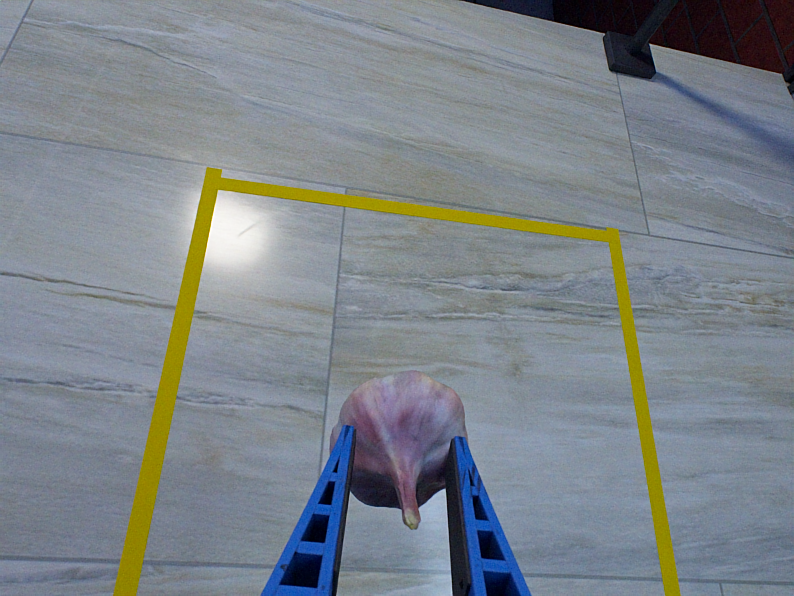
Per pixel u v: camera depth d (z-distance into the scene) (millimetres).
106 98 474
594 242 523
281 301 427
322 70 543
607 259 517
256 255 440
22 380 363
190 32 527
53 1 507
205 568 339
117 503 344
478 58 601
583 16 1693
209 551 344
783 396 492
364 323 434
